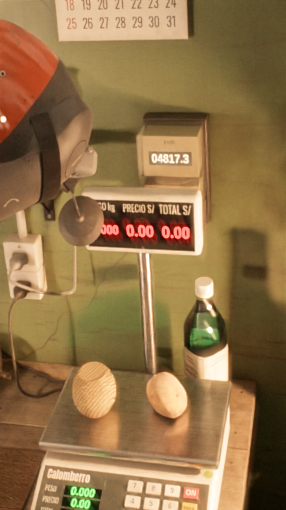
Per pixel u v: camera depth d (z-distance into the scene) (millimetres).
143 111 1500
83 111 855
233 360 1677
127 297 1677
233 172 1506
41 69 836
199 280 1505
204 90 1455
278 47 1392
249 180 1505
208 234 1571
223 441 1416
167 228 1386
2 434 1597
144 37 1429
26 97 828
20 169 808
